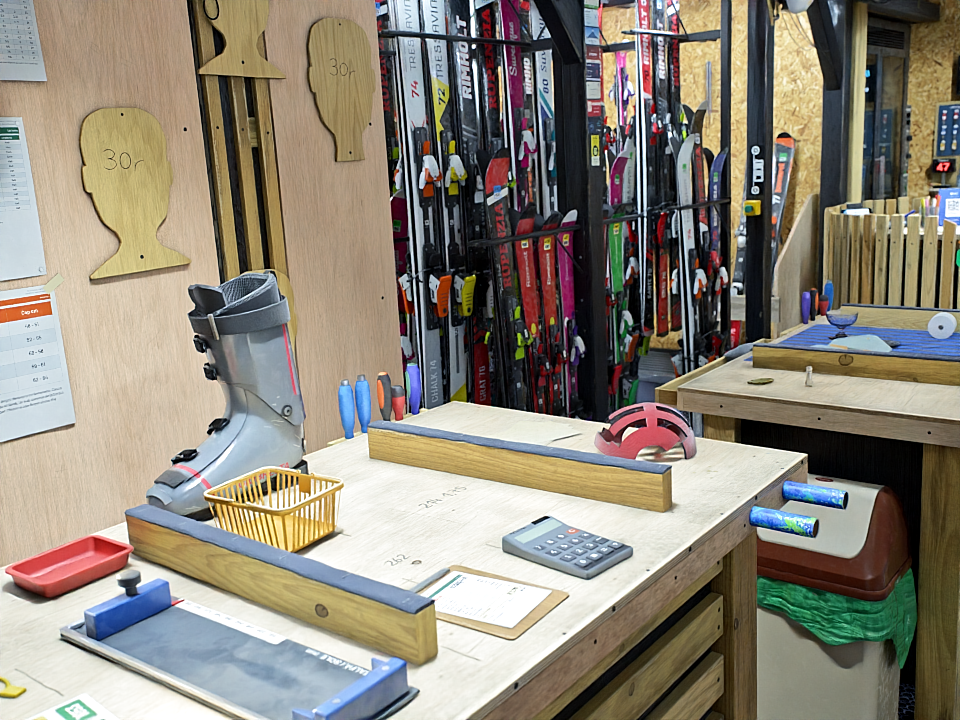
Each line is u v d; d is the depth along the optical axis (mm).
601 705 1286
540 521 1393
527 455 1589
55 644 1168
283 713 978
